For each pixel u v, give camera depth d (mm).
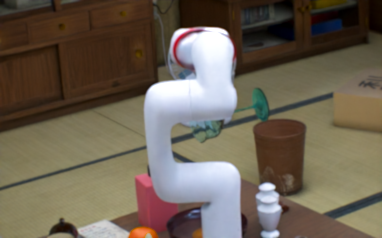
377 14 5282
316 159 3663
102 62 4312
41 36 4113
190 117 1917
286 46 4771
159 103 1905
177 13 4891
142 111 4281
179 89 1907
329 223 2410
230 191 2023
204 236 2077
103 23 4260
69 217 3317
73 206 3398
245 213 2494
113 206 3381
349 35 4979
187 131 4019
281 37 5042
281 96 4359
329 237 2340
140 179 2411
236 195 2036
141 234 2307
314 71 4672
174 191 2018
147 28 4392
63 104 4251
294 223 2423
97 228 2434
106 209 3361
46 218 3319
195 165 2037
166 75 4747
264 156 3337
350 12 5102
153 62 4455
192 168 2029
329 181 3468
